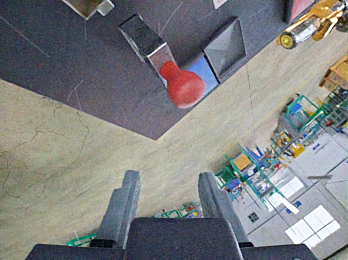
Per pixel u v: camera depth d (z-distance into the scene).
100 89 0.246
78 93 0.231
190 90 0.162
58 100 0.220
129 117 0.326
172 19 0.226
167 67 0.181
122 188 0.128
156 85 0.304
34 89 0.192
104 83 0.243
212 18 0.259
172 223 0.059
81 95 0.236
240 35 0.316
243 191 16.217
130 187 0.131
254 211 15.607
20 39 0.151
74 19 0.165
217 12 0.255
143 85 0.287
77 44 0.185
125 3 0.180
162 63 0.181
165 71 0.181
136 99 0.302
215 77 0.373
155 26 0.221
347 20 1.718
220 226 0.059
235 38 0.317
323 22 1.655
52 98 0.213
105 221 0.100
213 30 0.279
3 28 0.139
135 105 0.312
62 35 0.169
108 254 0.069
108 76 0.238
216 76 0.357
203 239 0.054
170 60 0.184
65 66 0.195
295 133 5.880
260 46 0.388
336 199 13.474
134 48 0.214
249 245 0.088
